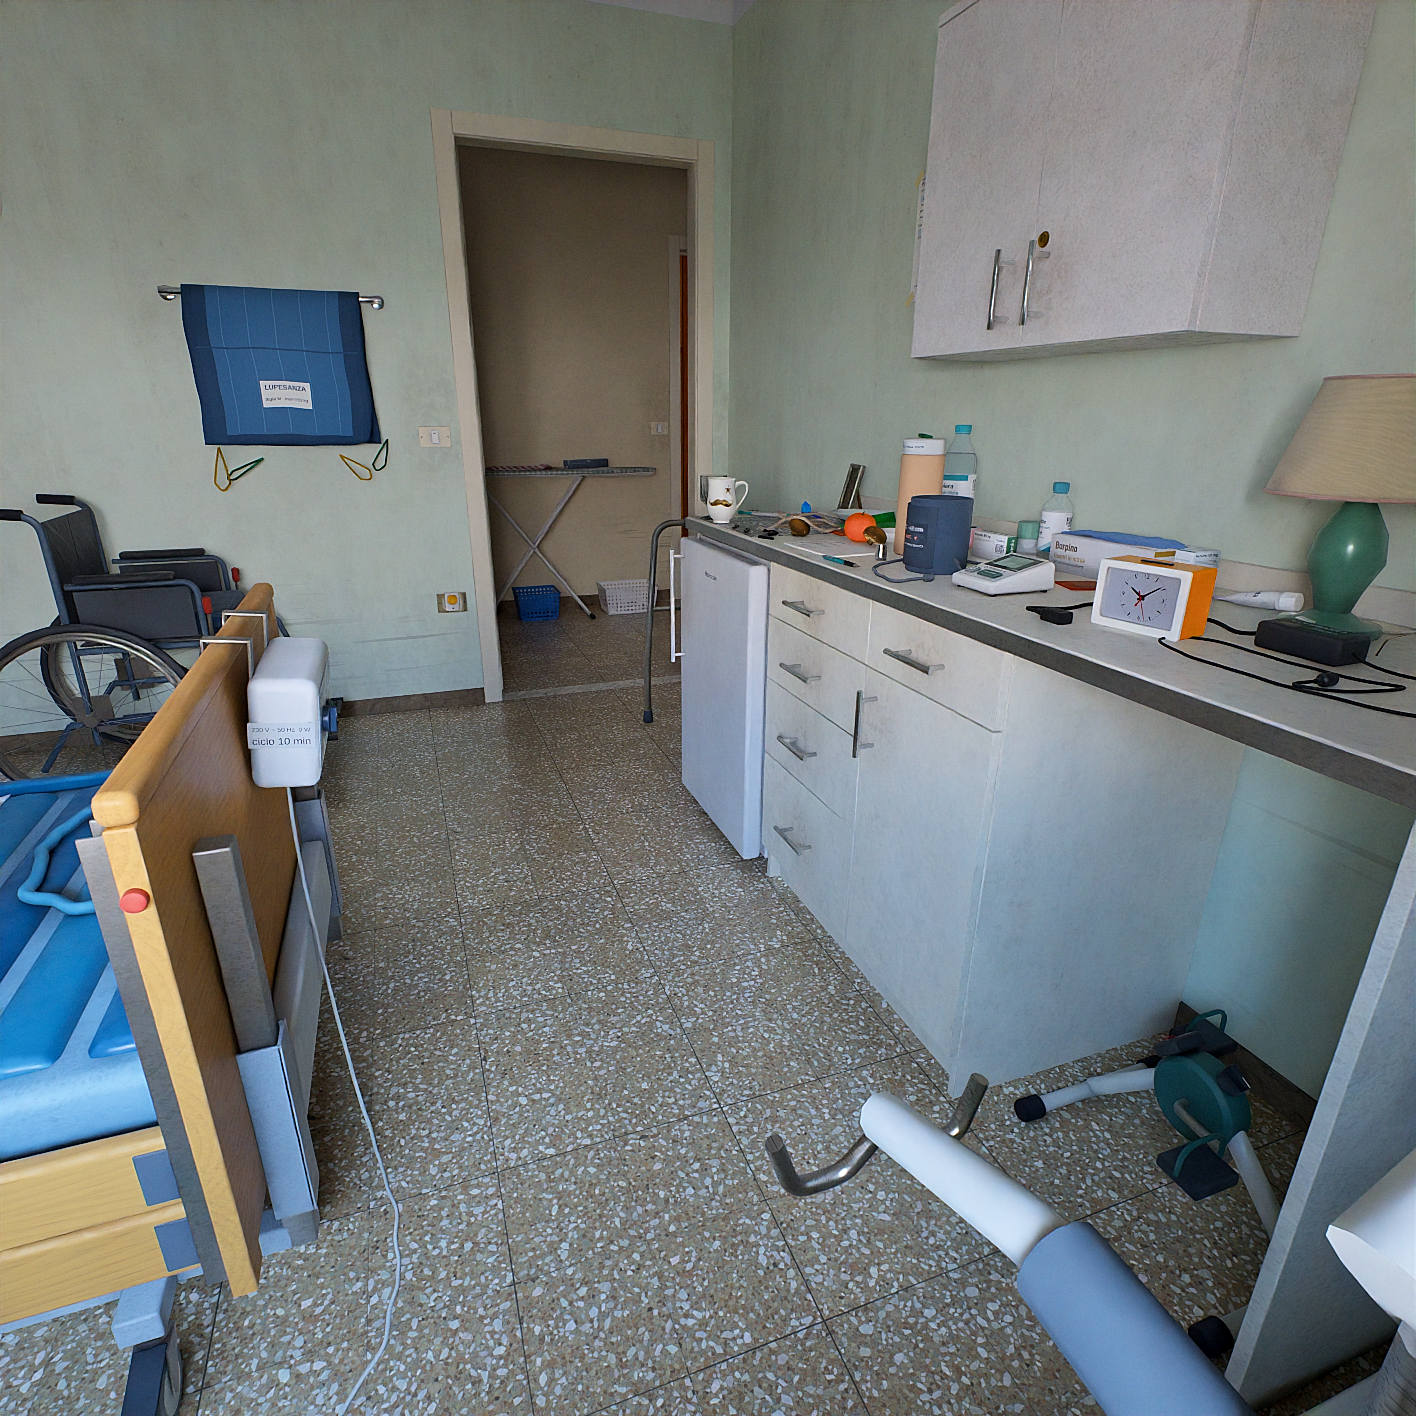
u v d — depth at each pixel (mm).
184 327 2702
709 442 3535
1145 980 1604
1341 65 1173
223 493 2990
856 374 2546
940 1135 417
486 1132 1444
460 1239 1257
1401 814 1253
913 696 1451
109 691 2937
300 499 3082
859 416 2557
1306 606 1335
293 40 2647
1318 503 1314
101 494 2866
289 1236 1093
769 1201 1320
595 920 2048
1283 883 1442
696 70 3067
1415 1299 195
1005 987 1465
